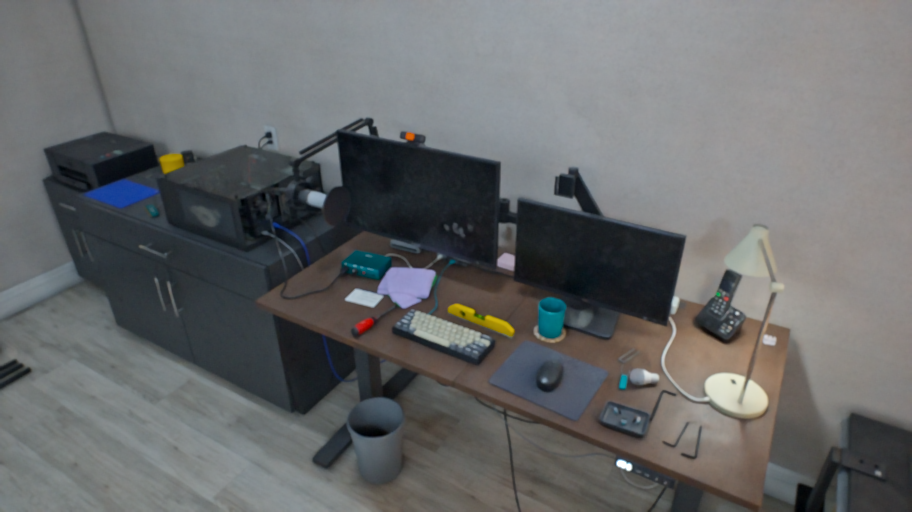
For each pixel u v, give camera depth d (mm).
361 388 2408
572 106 1900
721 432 1427
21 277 3156
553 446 2340
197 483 2200
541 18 1829
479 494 2148
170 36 2772
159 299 2593
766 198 1716
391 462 2146
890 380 1756
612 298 1752
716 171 1756
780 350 1693
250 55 2553
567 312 1841
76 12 3062
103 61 3141
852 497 1550
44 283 3253
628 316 1842
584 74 1835
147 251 2460
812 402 1912
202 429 2432
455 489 2168
